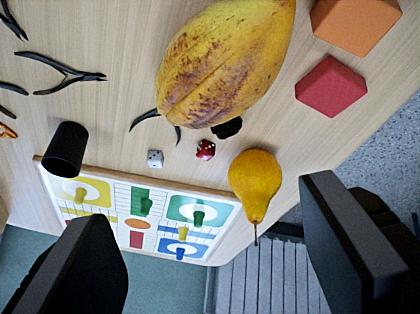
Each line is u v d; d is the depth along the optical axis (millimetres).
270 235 2286
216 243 752
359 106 385
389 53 320
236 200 577
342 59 334
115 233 766
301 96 353
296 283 2017
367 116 397
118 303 76
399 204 2003
